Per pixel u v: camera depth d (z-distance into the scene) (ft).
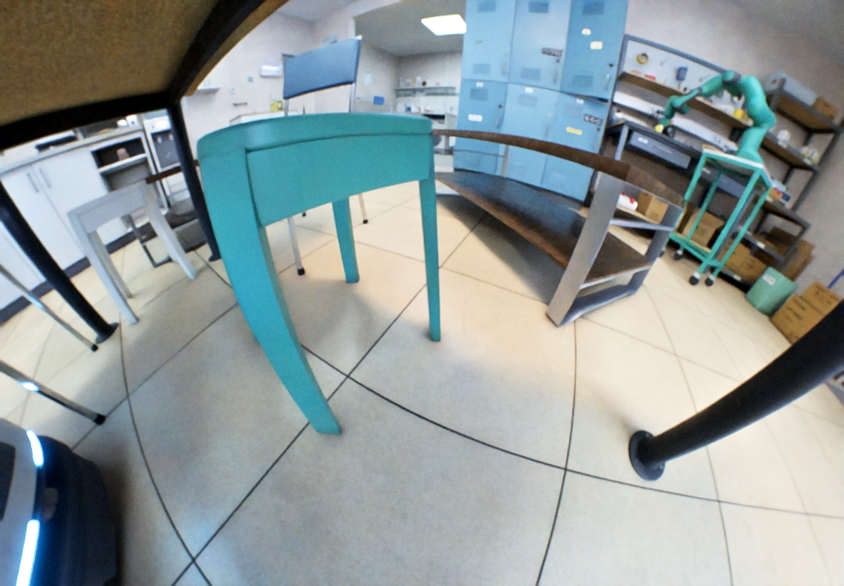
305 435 1.039
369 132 0.591
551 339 1.708
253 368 1.319
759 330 1.697
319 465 0.920
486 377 1.440
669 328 1.802
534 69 3.596
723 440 0.708
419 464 0.989
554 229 2.262
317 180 0.550
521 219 2.368
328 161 0.545
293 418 1.106
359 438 1.078
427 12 5.388
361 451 1.020
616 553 0.467
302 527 0.643
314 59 1.756
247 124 0.330
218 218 0.421
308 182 0.532
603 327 1.822
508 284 2.275
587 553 0.514
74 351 0.832
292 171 0.478
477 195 2.994
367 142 0.607
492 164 5.774
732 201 2.960
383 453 1.025
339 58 1.715
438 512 0.785
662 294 2.386
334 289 2.066
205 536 0.449
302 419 1.113
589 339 1.703
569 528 0.640
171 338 1.346
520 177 5.613
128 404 0.779
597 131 3.811
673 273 3.075
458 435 1.127
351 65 1.747
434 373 1.457
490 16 3.068
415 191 4.854
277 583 0.401
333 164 0.562
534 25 2.835
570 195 5.168
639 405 1.147
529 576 0.489
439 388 1.371
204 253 2.579
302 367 0.738
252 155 0.374
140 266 2.263
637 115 3.658
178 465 0.661
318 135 0.476
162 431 0.764
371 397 1.291
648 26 1.944
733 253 2.871
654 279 2.736
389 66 10.827
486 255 2.713
